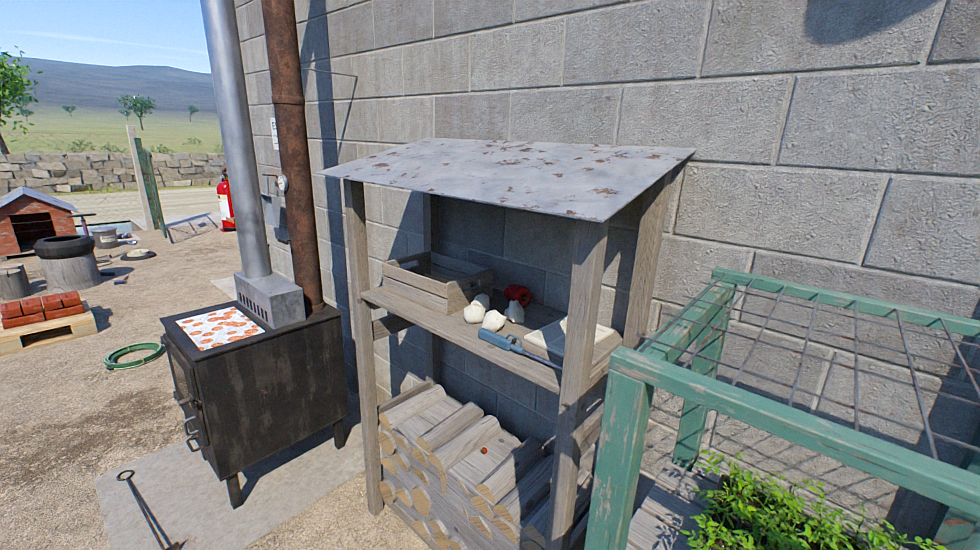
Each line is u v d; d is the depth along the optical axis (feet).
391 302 4.622
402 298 4.747
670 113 3.487
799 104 2.916
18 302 10.432
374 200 6.736
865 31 2.626
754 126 3.116
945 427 2.758
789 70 2.917
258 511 5.927
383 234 6.758
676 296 3.773
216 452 5.502
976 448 1.149
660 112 3.538
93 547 5.354
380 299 4.695
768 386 3.419
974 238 2.498
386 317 5.374
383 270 4.887
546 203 2.688
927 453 2.846
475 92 4.875
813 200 2.973
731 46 3.109
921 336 2.742
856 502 3.178
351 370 8.614
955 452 2.751
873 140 2.705
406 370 7.159
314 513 5.946
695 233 3.551
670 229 3.695
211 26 5.263
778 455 3.477
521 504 4.145
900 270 2.745
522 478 4.623
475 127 4.965
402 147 5.123
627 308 3.850
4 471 6.465
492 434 5.234
